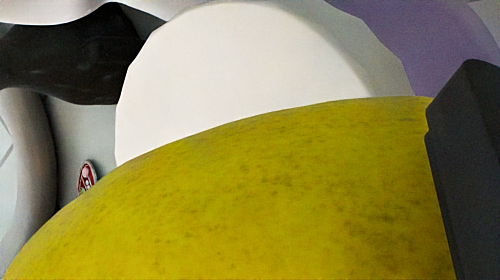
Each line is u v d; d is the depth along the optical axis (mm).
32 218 426
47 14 252
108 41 336
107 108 387
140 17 356
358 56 157
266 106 171
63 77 334
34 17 254
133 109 201
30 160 412
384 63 159
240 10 170
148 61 193
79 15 257
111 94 349
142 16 355
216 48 177
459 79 63
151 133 199
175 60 187
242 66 173
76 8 252
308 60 161
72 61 333
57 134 421
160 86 192
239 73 174
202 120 186
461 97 61
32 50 325
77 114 405
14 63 320
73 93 342
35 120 409
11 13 253
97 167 404
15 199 465
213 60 179
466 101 60
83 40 337
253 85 172
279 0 164
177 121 191
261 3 166
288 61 165
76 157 414
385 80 157
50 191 420
